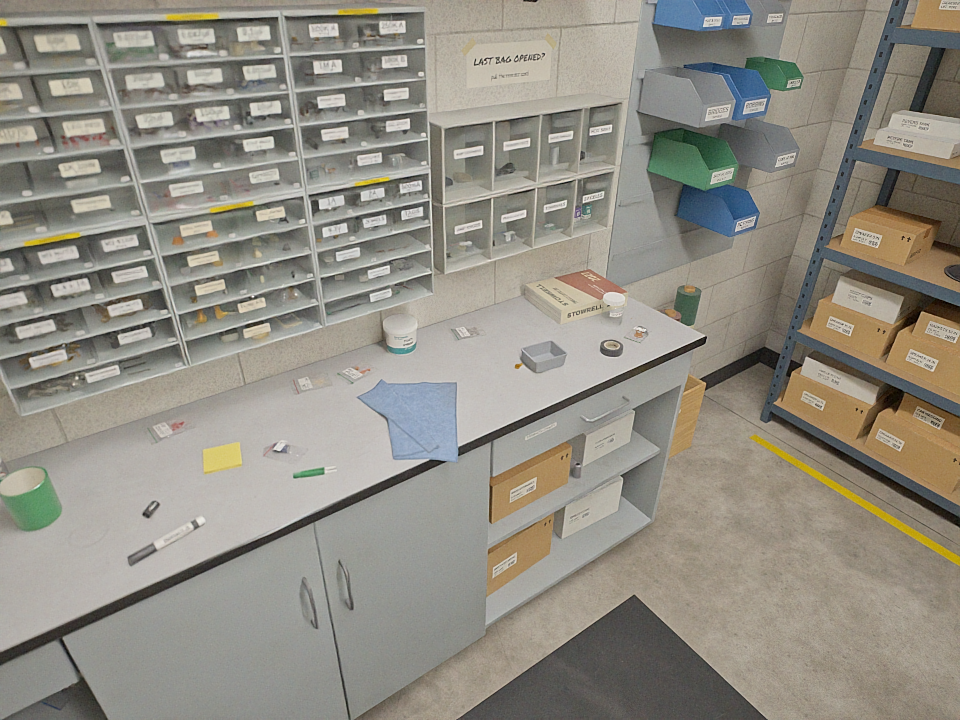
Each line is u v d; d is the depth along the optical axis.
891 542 2.334
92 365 1.234
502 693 1.831
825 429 2.703
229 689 1.346
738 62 2.155
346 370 1.659
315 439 1.434
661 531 2.364
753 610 2.081
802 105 2.529
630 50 1.873
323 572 1.359
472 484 1.525
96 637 1.091
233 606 1.246
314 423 1.482
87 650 1.092
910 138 2.190
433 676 1.876
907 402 2.462
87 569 1.123
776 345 3.263
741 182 2.506
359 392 1.590
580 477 2.001
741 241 2.719
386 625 1.577
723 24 1.817
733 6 1.880
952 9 1.965
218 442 1.420
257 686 1.395
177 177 1.173
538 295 1.963
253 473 1.337
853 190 2.726
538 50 1.683
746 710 1.799
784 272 3.080
